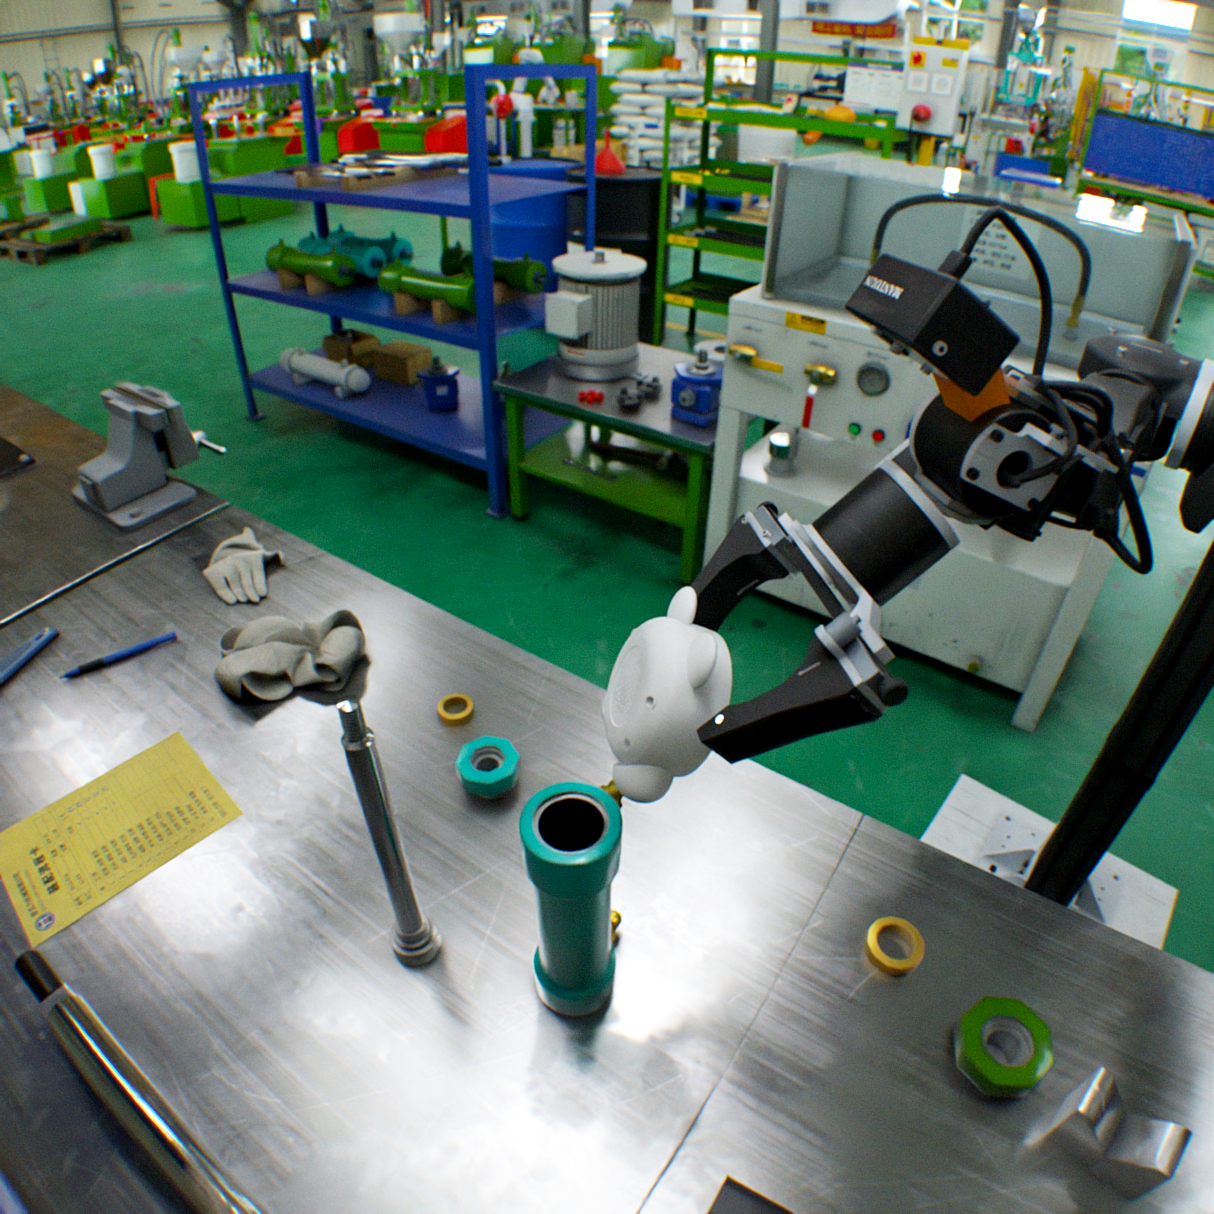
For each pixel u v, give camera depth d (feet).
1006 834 3.588
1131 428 1.823
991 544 6.106
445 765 2.438
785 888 2.116
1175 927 4.792
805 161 5.525
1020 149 29.985
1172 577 8.330
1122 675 6.930
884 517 1.195
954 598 6.267
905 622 6.649
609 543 8.461
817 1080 1.690
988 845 3.537
